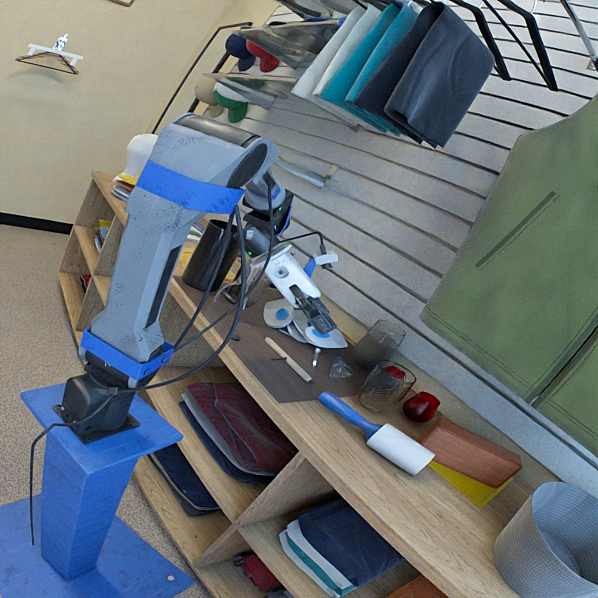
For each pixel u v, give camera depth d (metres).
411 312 0.975
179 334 1.129
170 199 0.326
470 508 0.576
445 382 0.885
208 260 0.959
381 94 0.650
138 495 1.083
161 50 2.194
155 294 0.386
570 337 0.475
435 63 0.590
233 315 0.922
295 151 1.369
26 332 1.546
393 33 0.621
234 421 0.916
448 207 0.936
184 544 0.889
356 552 0.640
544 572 0.359
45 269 2.111
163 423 0.544
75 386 0.428
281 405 0.681
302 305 0.636
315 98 0.774
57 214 2.567
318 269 1.203
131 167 1.685
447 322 0.611
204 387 1.017
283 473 0.659
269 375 0.758
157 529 0.986
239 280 0.907
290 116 1.401
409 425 0.785
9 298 1.693
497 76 0.860
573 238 0.484
